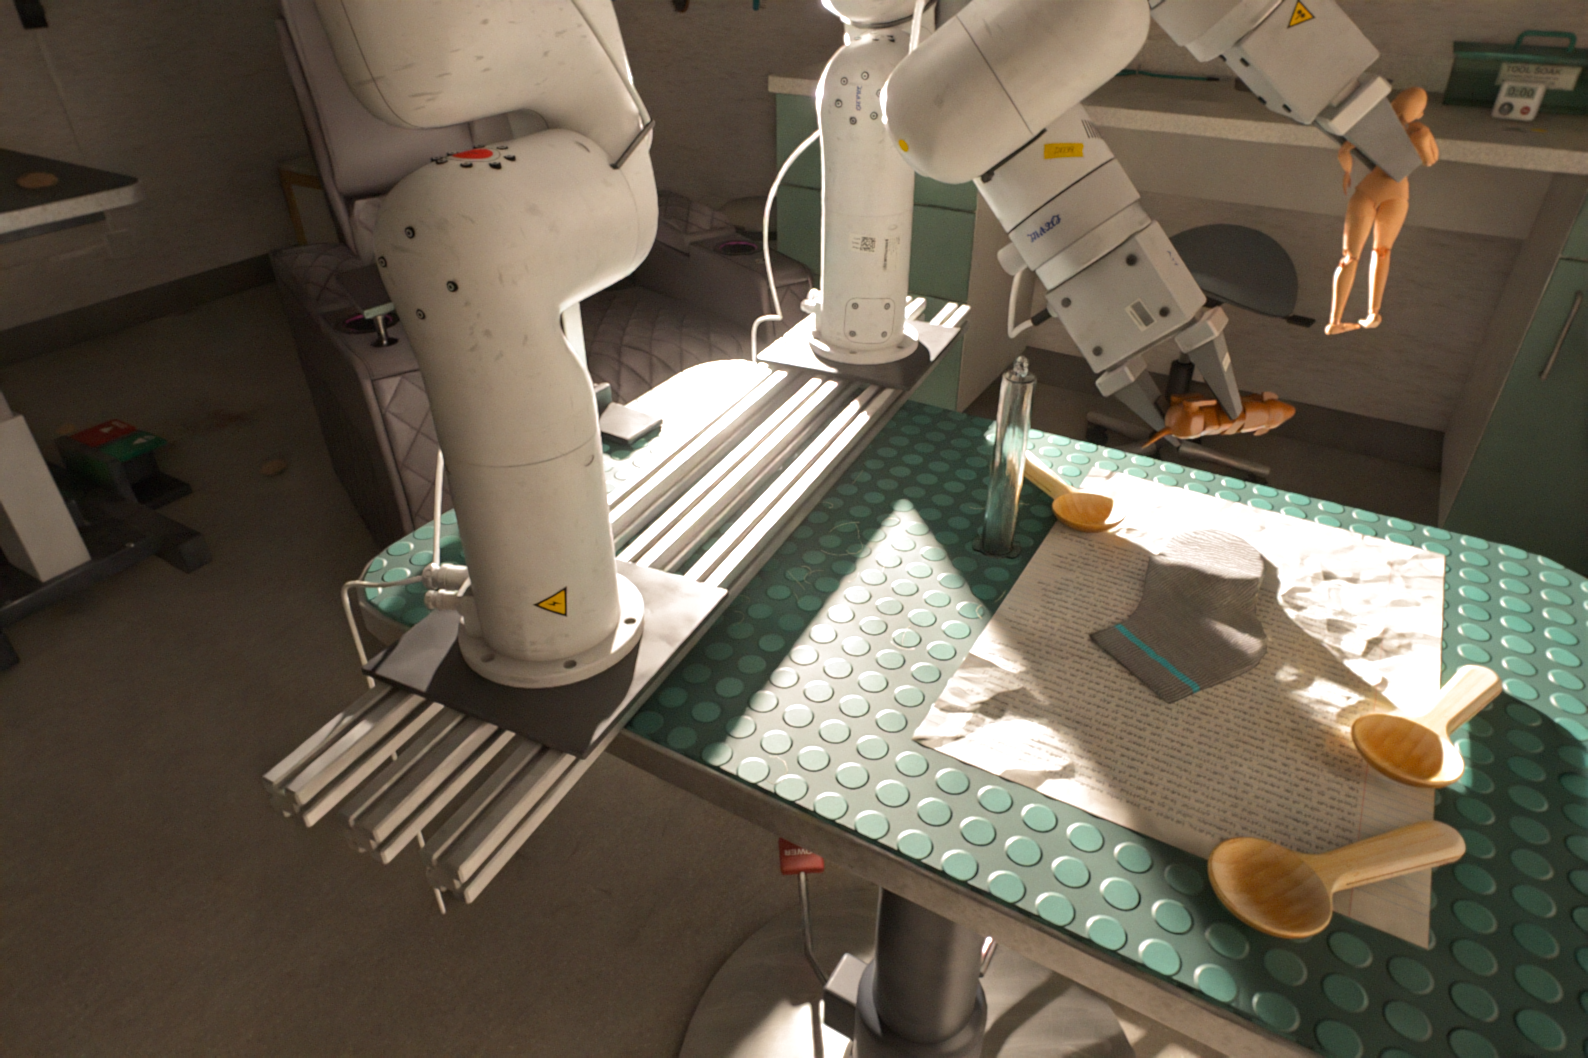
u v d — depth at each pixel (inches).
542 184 19.97
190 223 136.62
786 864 51.79
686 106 125.63
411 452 67.88
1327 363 100.73
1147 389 24.27
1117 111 78.80
